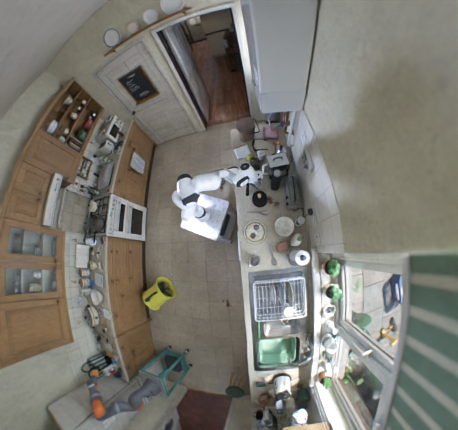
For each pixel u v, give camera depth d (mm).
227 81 3165
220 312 1940
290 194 1119
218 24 2566
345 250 595
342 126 482
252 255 1202
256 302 1103
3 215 407
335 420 280
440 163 121
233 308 1926
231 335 1818
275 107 825
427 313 123
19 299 411
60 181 1020
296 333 964
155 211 2550
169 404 1104
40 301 608
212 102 3008
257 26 350
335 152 595
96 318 1235
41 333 481
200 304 2019
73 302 1145
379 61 172
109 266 1552
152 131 2565
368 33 147
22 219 598
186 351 1761
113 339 1201
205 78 3403
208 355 1771
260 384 838
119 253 1771
